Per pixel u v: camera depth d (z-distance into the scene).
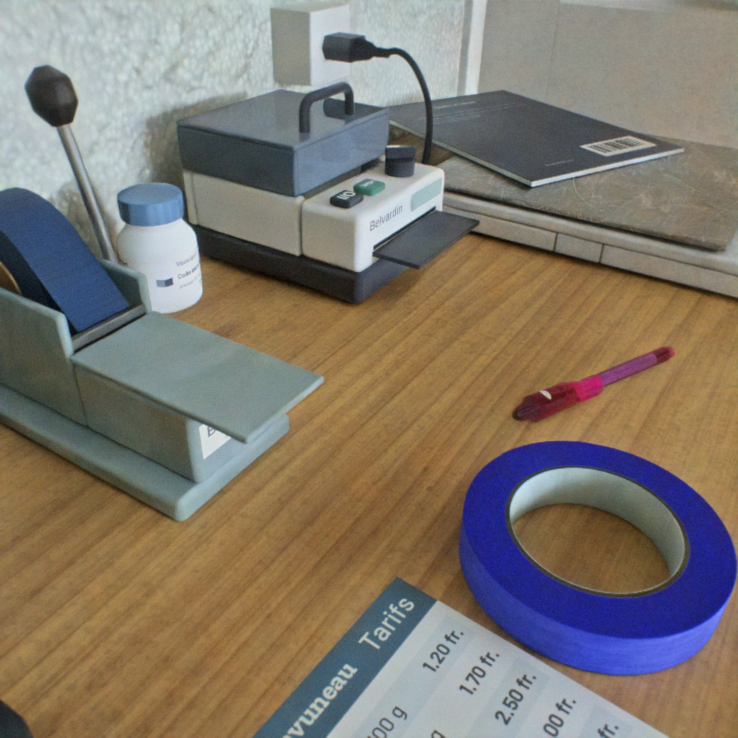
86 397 0.382
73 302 0.384
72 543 0.349
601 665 0.292
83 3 0.503
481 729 0.275
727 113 0.909
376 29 0.810
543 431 0.426
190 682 0.290
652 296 0.569
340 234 0.515
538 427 0.429
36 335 0.380
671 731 0.276
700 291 0.578
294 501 0.375
